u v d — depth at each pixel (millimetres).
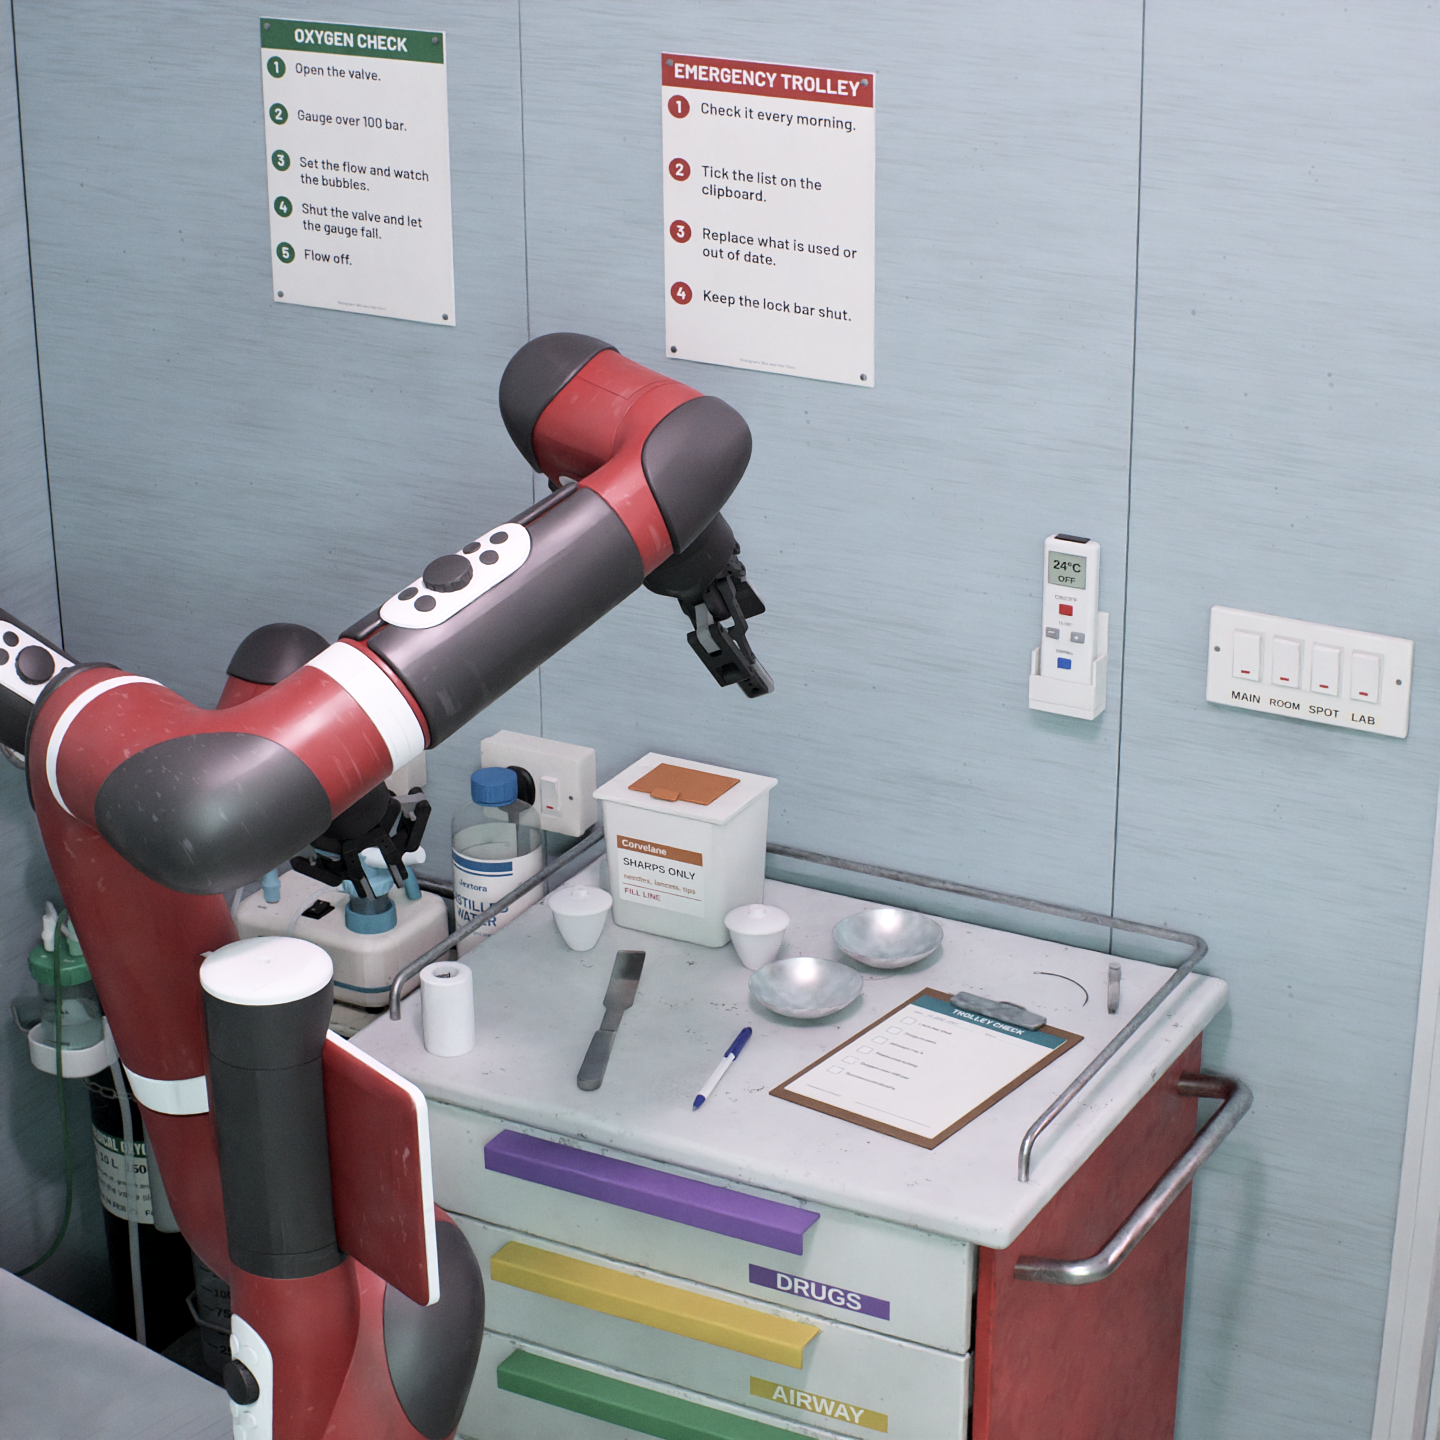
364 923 3266
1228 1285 3179
